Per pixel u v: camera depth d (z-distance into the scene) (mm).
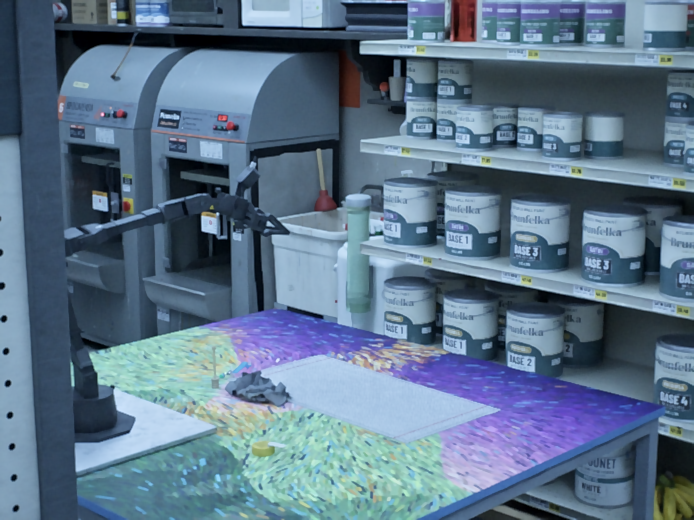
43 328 947
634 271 3290
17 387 948
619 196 3686
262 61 5475
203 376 3217
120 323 6213
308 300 5298
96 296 6330
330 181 5718
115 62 6154
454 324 3688
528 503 3561
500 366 3301
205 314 5507
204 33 5763
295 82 5475
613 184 3694
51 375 959
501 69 3922
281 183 5497
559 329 3520
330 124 5667
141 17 6111
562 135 3324
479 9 3947
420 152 3654
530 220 3431
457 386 3133
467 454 2670
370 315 4193
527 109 3528
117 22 6248
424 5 3586
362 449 2700
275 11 5445
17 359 944
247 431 2812
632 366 3677
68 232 2708
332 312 5206
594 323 3646
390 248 3795
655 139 3571
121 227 2726
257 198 5411
